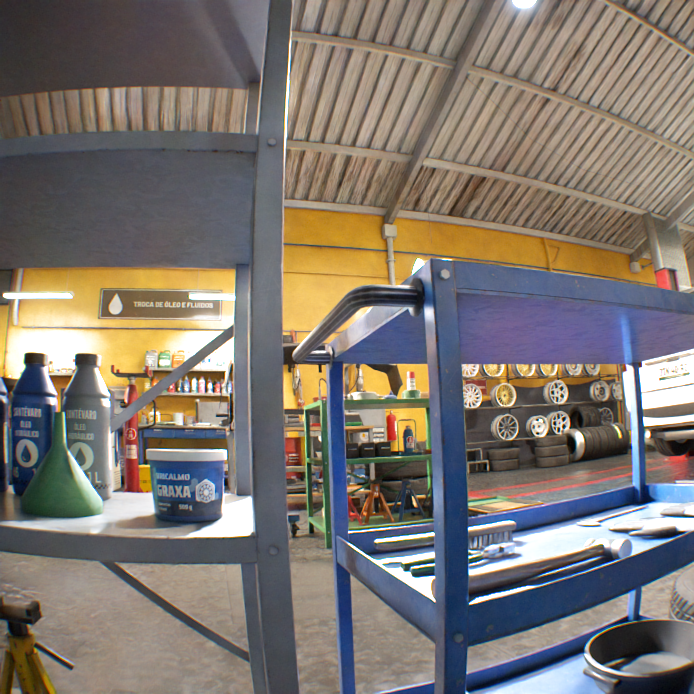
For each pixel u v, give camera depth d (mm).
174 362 6982
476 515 3396
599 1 4786
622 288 556
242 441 868
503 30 5424
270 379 508
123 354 6942
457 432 453
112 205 637
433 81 6162
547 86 6248
